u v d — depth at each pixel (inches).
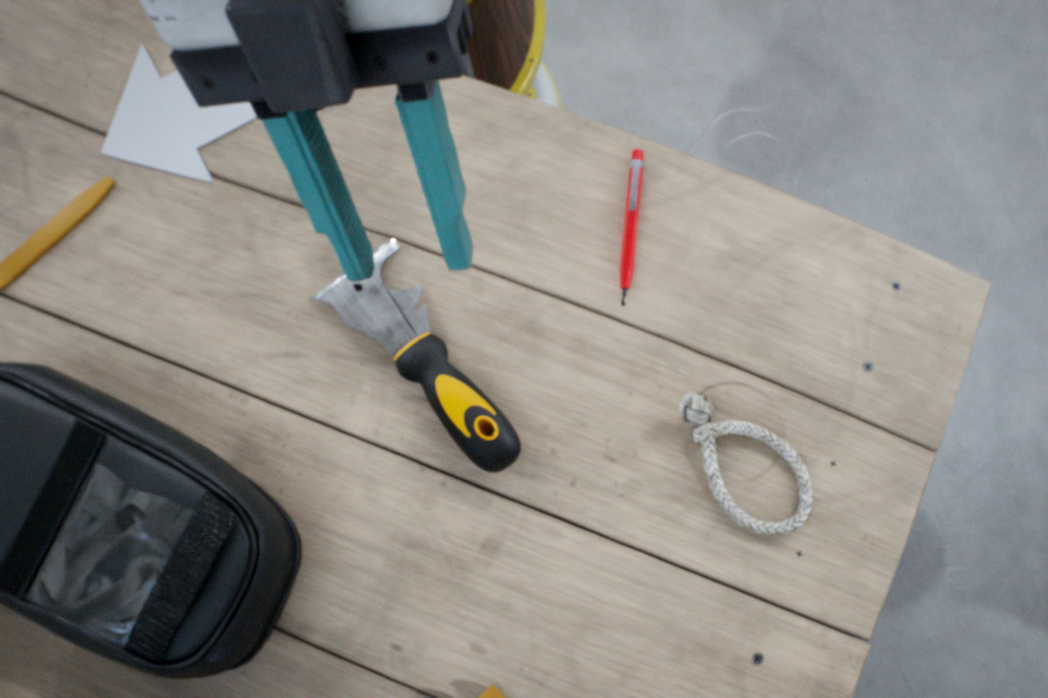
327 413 18.58
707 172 19.31
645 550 18.62
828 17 55.80
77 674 17.94
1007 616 52.99
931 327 19.22
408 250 18.92
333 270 18.83
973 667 52.67
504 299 18.91
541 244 19.04
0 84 18.92
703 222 19.21
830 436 18.92
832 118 55.18
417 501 18.51
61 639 17.99
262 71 8.77
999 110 55.72
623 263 18.66
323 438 18.55
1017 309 54.59
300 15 8.21
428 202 12.16
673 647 18.47
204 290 18.70
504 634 18.37
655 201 19.21
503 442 17.50
